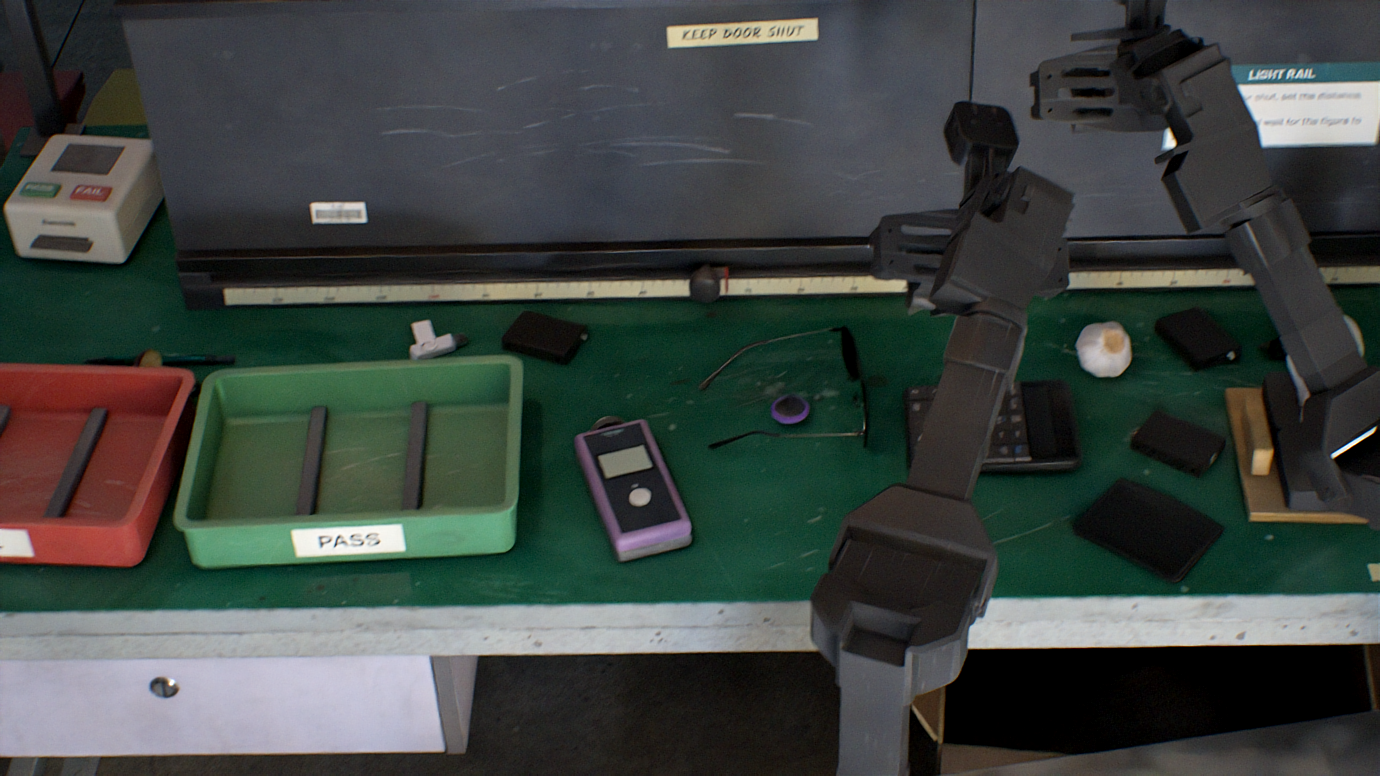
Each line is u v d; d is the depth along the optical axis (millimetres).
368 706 1778
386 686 1762
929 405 1828
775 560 1714
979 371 1382
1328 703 2469
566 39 1814
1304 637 1696
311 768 2543
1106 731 2530
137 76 1846
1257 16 1778
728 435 1833
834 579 1302
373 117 1870
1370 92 1824
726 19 1799
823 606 1285
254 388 1845
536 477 1801
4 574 1735
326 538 1708
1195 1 1769
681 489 1783
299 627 1706
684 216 1934
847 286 1966
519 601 1689
